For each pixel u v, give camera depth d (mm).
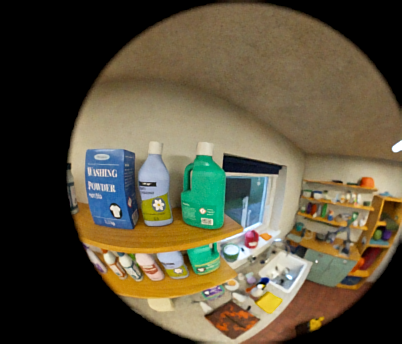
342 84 130
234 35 80
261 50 138
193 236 215
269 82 302
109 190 91
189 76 252
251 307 244
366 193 639
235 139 552
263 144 722
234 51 151
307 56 104
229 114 506
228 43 114
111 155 94
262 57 170
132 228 133
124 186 130
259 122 677
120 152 115
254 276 600
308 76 196
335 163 1155
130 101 154
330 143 803
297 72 199
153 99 233
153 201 201
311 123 565
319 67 125
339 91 176
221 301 294
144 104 212
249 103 496
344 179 1015
